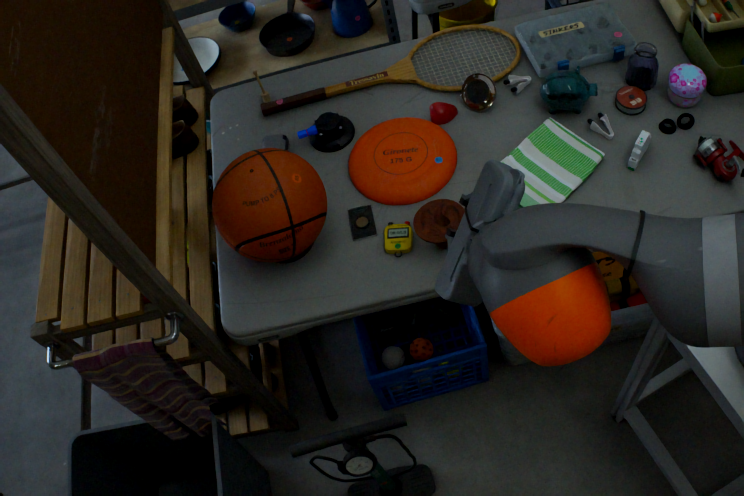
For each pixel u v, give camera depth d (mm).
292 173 1311
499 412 1970
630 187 1429
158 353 1378
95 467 1680
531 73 1647
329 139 1621
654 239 632
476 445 1932
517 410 1963
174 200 1743
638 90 1533
